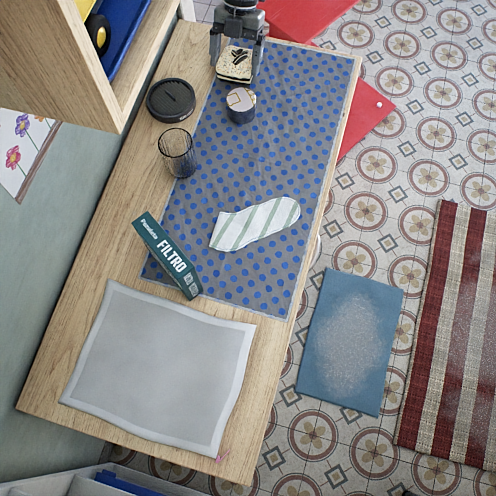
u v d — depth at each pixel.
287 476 1.591
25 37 0.443
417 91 2.061
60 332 0.963
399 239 1.846
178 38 1.192
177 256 0.846
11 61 0.487
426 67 2.101
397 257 1.823
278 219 1.022
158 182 1.063
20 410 0.917
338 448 1.614
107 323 0.966
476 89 2.057
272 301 0.968
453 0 2.225
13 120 0.715
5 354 0.858
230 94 1.072
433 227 1.857
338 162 1.961
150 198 1.051
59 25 0.414
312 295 1.787
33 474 1.088
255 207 1.026
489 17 2.187
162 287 0.986
